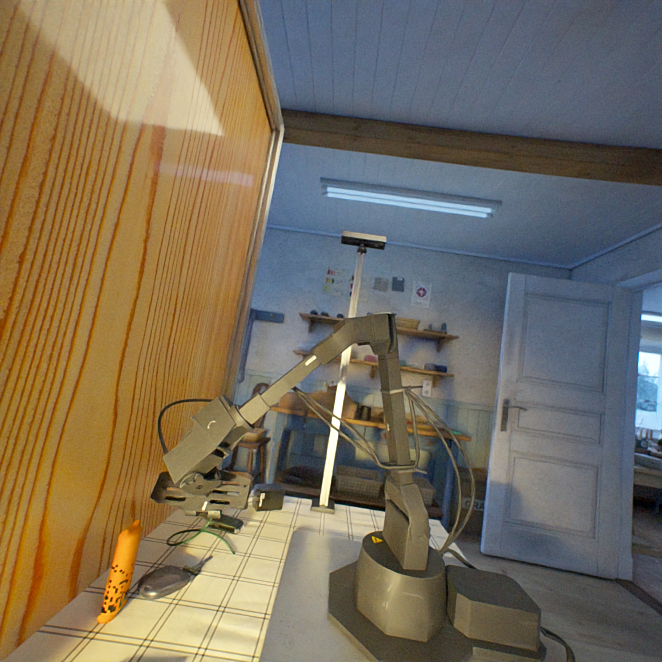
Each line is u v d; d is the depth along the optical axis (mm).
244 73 693
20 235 283
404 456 474
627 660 1441
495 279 2972
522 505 2165
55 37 291
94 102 338
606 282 2532
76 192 330
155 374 526
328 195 2281
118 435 456
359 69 1403
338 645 397
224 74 605
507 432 2213
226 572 513
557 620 1621
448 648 409
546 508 2159
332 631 416
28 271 294
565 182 1902
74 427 374
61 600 403
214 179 627
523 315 2299
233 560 546
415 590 420
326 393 2310
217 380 817
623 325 2272
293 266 3033
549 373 2253
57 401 346
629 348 2294
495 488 2176
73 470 384
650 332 4363
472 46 1251
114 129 367
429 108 1540
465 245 2886
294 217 2864
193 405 694
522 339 2291
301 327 2969
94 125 341
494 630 434
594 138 1581
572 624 1613
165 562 516
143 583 449
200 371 704
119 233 397
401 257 3016
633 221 2185
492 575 508
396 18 1196
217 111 598
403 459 473
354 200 2437
